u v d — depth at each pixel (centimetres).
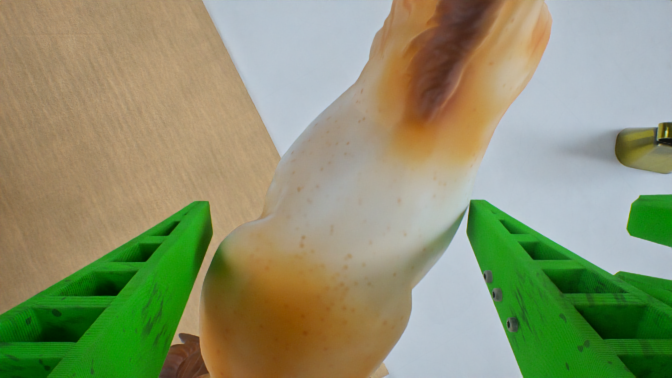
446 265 31.1
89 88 31.1
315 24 32.5
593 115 32.5
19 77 31.0
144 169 30.6
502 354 30.6
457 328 30.7
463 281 31.0
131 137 30.8
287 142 31.5
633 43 33.2
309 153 11.6
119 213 30.3
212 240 30.3
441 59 9.6
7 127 30.6
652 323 7.6
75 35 31.4
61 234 30.0
